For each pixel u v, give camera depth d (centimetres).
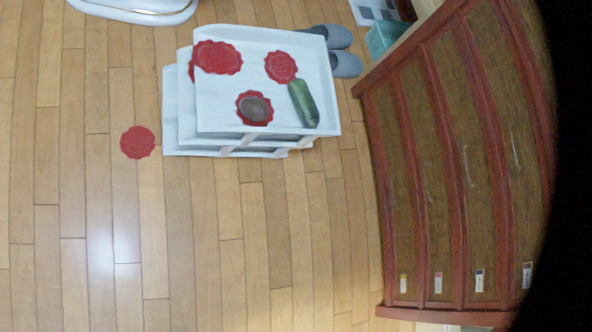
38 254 107.1
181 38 128.7
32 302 102.7
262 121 95.4
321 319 100.9
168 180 114.3
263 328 100.7
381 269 105.2
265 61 100.5
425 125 85.7
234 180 114.5
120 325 101.3
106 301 103.4
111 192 113.1
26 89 122.3
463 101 68.9
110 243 108.5
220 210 111.7
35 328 100.3
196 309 102.9
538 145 42.2
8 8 131.9
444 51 74.8
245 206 112.1
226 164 115.9
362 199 112.7
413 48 86.4
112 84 123.2
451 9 67.0
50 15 130.9
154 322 101.7
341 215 111.1
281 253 107.7
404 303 87.3
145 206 111.9
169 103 121.0
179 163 115.9
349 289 103.6
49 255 107.1
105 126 119.0
